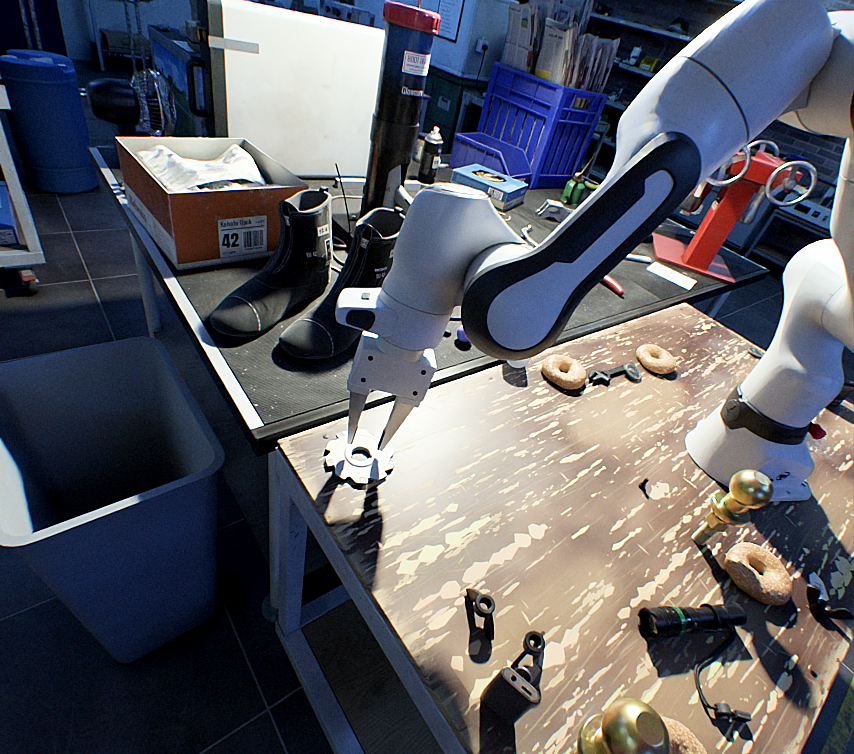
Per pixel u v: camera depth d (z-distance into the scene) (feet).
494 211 1.632
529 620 1.769
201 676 3.553
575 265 1.379
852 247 1.832
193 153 3.649
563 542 2.074
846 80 1.328
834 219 1.878
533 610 1.803
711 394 3.302
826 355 2.242
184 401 2.967
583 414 2.804
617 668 1.700
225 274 3.176
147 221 3.290
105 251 7.602
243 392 2.389
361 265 2.815
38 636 3.513
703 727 1.606
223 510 4.631
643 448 2.685
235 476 4.272
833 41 1.362
